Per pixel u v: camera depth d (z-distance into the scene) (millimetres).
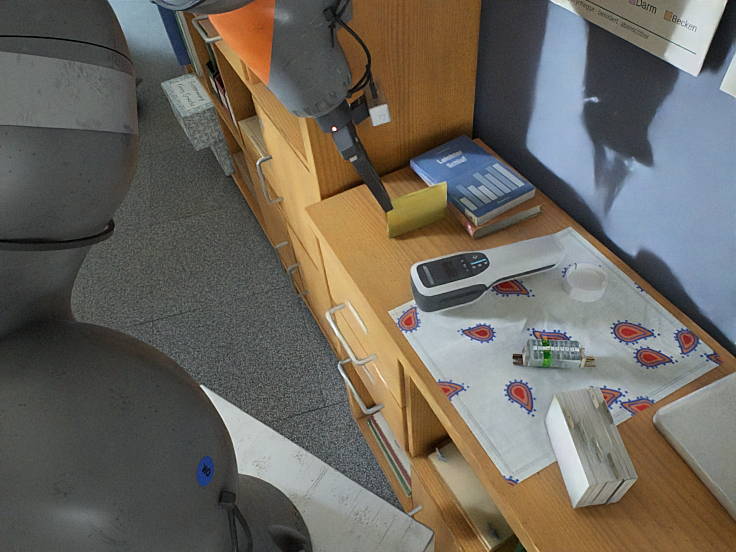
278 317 1843
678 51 612
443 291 758
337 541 656
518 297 806
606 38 718
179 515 329
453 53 927
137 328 1866
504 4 870
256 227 2136
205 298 1925
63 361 316
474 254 789
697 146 662
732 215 658
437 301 771
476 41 933
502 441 669
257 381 1691
